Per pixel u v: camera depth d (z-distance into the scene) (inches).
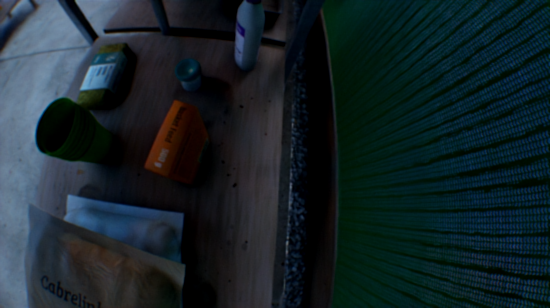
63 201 10.52
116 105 13.97
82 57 21.64
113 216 10.32
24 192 14.01
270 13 19.18
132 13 16.80
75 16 10.96
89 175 11.90
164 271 7.14
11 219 11.88
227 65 17.69
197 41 17.68
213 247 13.34
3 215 11.21
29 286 3.49
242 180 15.25
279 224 23.45
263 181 15.63
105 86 12.43
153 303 6.07
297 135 27.35
